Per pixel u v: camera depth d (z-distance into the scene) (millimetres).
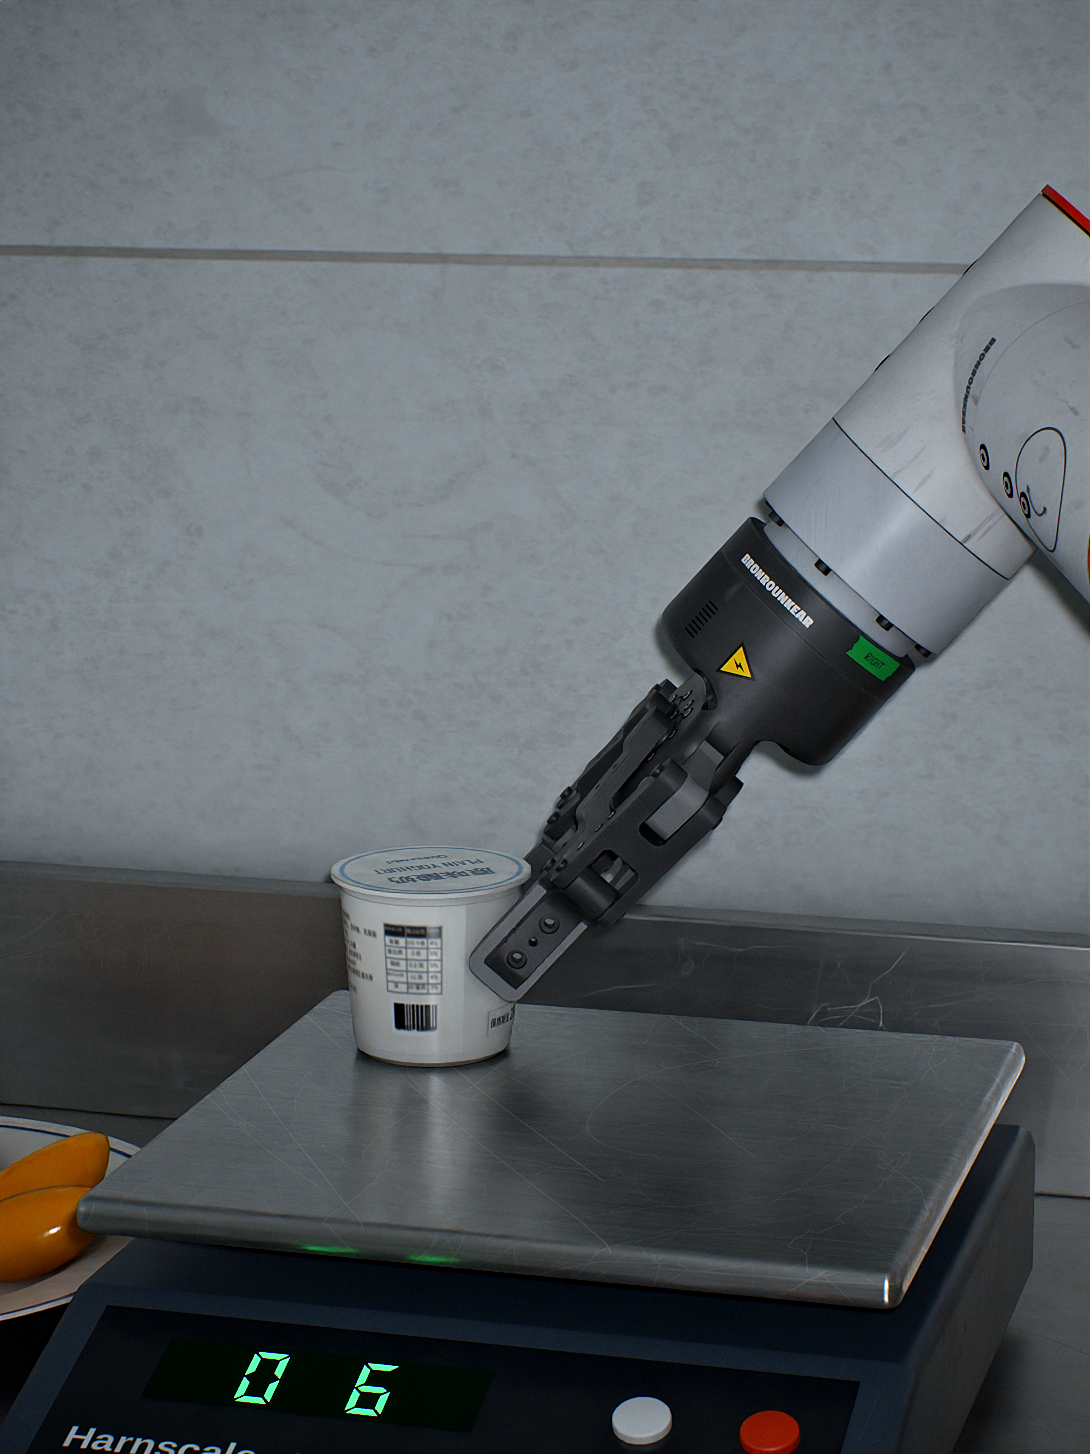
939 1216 1095
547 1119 1173
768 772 1419
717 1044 1253
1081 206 1344
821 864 1421
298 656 1463
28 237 1458
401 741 1458
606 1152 1140
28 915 1496
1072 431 1087
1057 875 1396
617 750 1243
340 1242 1078
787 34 1360
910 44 1349
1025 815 1395
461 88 1398
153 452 1462
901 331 1371
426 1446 1036
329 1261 1132
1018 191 1349
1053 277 1159
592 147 1389
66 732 1497
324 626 1457
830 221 1370
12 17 1442
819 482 1184
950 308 1182
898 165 1359
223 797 1484
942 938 1393
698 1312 1089
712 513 1405
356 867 1242
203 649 1473
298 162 1422
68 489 1475
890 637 1194
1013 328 1147
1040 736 1387
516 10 1386
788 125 1367
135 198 1443
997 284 1171
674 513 1409
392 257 1419
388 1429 1044
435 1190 1106
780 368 1386
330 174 1419
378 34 1403
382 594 1448
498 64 1392
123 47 1432
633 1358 1060
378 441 1435
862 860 1416
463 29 1393
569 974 1436
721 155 1376
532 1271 1064
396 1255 1075
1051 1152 1397
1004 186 1350
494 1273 1121
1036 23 1335
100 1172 1336
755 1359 1056
